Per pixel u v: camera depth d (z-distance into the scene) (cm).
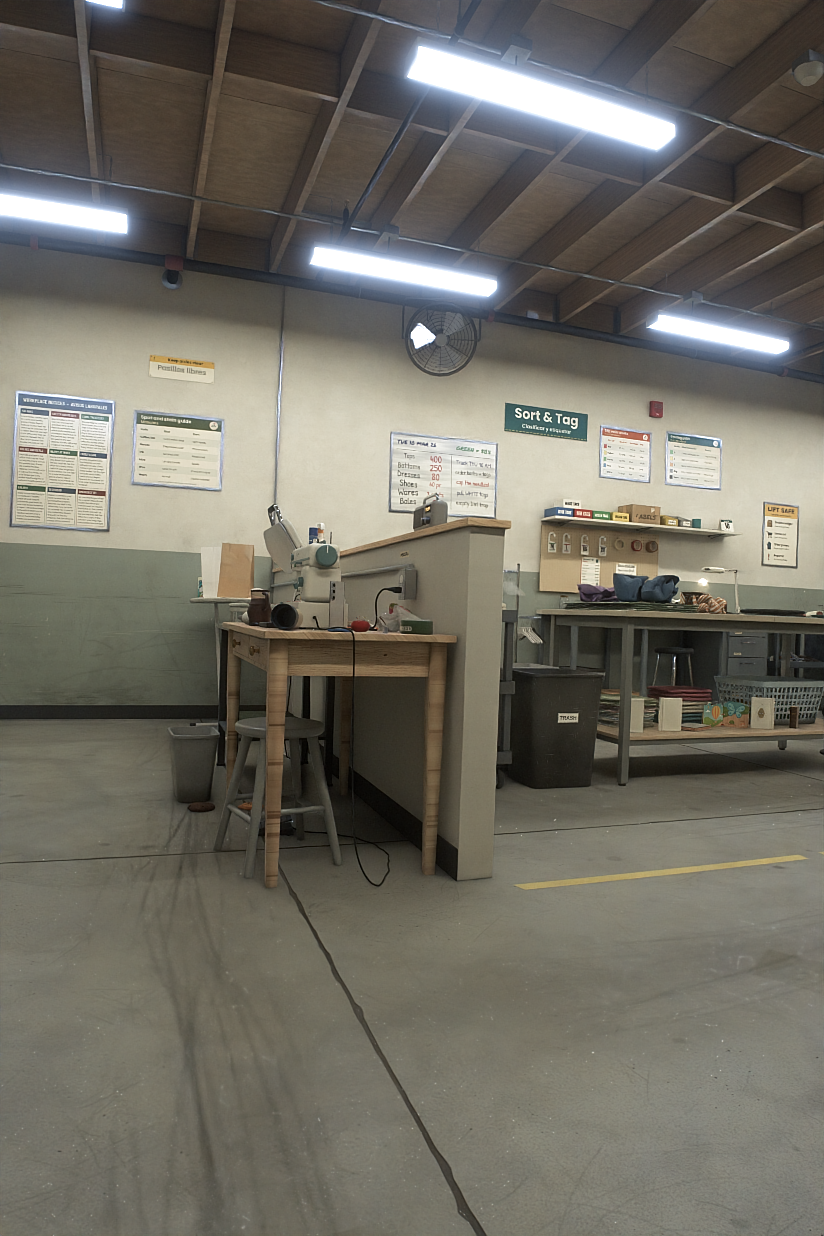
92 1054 137.8
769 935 203.3
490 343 644.9
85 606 544.8
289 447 591.0
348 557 379.0
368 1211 103.1
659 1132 121.6
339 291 568.4
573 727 379.2
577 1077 136.9
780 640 753.6
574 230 515.4
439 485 631.4
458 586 247.3
